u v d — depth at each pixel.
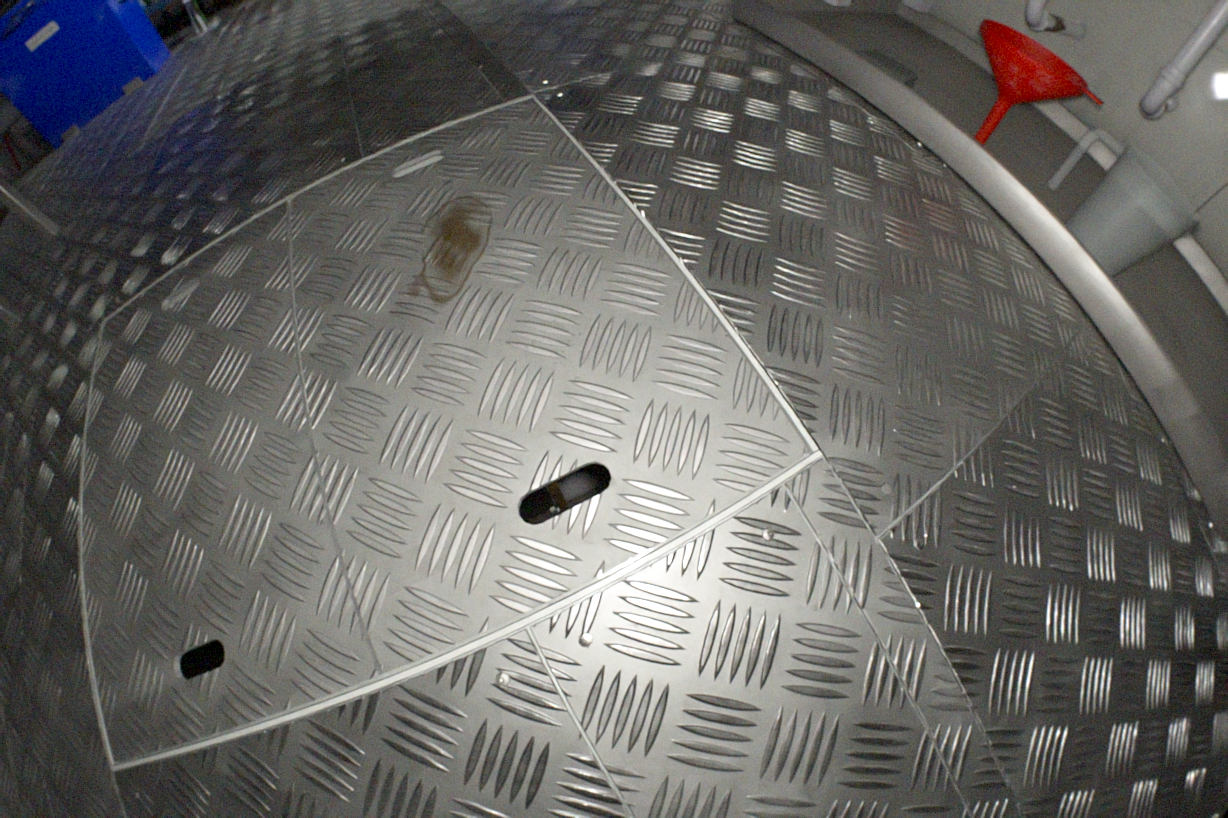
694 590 0.264
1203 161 0.326
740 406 0.318
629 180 0.424
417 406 0.320
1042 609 0.237
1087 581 0.241
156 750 0.189
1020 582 0.249
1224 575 0.212
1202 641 0.190
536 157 0.444
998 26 0.348
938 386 0.322
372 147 0.473
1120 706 0.187
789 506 0.285
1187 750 0.146
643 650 0.249
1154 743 0.162
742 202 0.410
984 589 0.250
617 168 0.432
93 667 0.209
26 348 0.370
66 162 0.686
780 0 0.633
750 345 0.339
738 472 0.297
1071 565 0.249
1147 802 0.137
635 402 0.320
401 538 0.278
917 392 0.320
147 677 0.215
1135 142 0.437
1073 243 0.343
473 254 0.383
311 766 0.205
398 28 0.679
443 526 0.282
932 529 0.273
